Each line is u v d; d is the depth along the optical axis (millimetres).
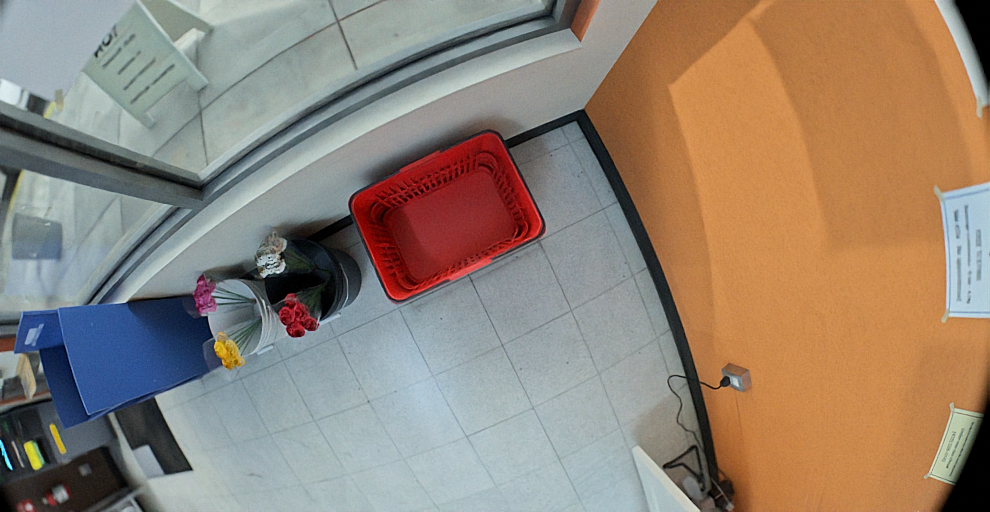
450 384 1261
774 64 387
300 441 1236
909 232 195
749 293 726
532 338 1274
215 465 1212
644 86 819
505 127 1087
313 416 1246
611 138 1147
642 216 1186
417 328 1275
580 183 1313
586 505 1222
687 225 925
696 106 664
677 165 852
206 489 1195
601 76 963
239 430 1233
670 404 1255
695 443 1240
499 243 1033
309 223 1063
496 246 1048
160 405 1227
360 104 662
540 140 1323
